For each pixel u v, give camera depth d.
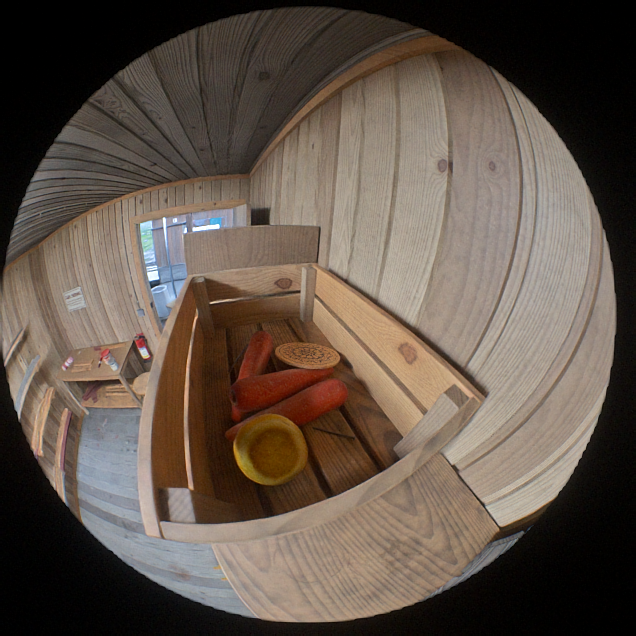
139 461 0.056
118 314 1.419
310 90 0.244
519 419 0.086
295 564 0.065
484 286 0.130
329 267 0.410
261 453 0.142
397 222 0.226
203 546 0.523
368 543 0.085
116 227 1.047
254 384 0.191
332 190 0.342
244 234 0.358
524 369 0.089
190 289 0.269
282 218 0.673
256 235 0.369
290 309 0.407
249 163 1.010
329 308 0.355
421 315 0.218
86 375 0.974
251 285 0.348
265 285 0.359
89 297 1.136
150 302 1.556
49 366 0.607
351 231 0.315
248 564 0.057
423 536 0.075
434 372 0.152
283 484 0.145
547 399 0.057
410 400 0.184
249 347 0.277
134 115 0.128
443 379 0.142
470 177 0.107
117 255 1.171
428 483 0.138
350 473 0.157
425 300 0.207
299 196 0.496
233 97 0.241
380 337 0.224
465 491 0.108
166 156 0.548
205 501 0.063
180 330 0.192
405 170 0.178
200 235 0.322
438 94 0.072
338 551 0.080
